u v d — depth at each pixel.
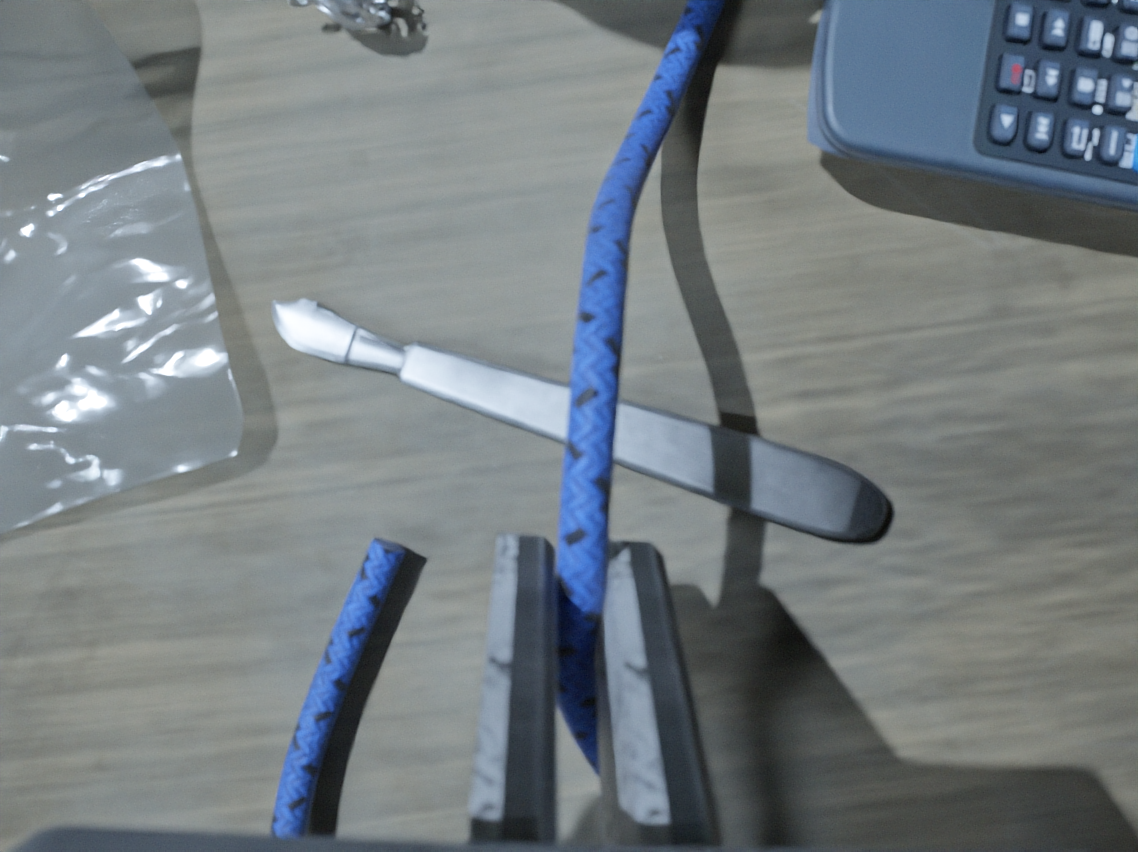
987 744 0.179
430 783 0.183
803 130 0.184
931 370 0.182
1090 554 0.180
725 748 0.181
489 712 0.094
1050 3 0.161
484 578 0.184
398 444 0.185
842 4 0.163
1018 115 0.161
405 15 0.188
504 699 0.096
